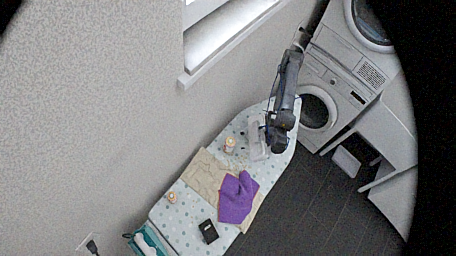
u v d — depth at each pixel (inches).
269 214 71.16
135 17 12.96
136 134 21.96
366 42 39.93
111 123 17.76
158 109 22.35
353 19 39.32
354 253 66.19
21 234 16.22
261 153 34.32
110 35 12.39
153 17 14.11
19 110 10.43
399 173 57.63
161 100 21.73
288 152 41.40
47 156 14.12
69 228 22.40
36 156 13.29
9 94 9.40
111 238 35.58
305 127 71.83
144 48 15.39
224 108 40.99
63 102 12.65
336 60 51.22
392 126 48.53
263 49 37.32
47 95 11.41
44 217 17.69
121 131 19.59
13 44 8.09
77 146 16.09
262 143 34.38
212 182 38.72
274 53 44.91
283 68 33.76
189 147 38.73
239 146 41.66
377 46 38.31
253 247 67.14
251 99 55.05
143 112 20.52
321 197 73.60
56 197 17.55
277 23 34.40
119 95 16.45
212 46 22.22
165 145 29.59
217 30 23.26
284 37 43.26
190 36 22.76
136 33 13.89
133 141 22.34
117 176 24.22
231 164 40.20
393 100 56.70
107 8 11.04
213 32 23.10
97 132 17.03
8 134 10.61
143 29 14.14
